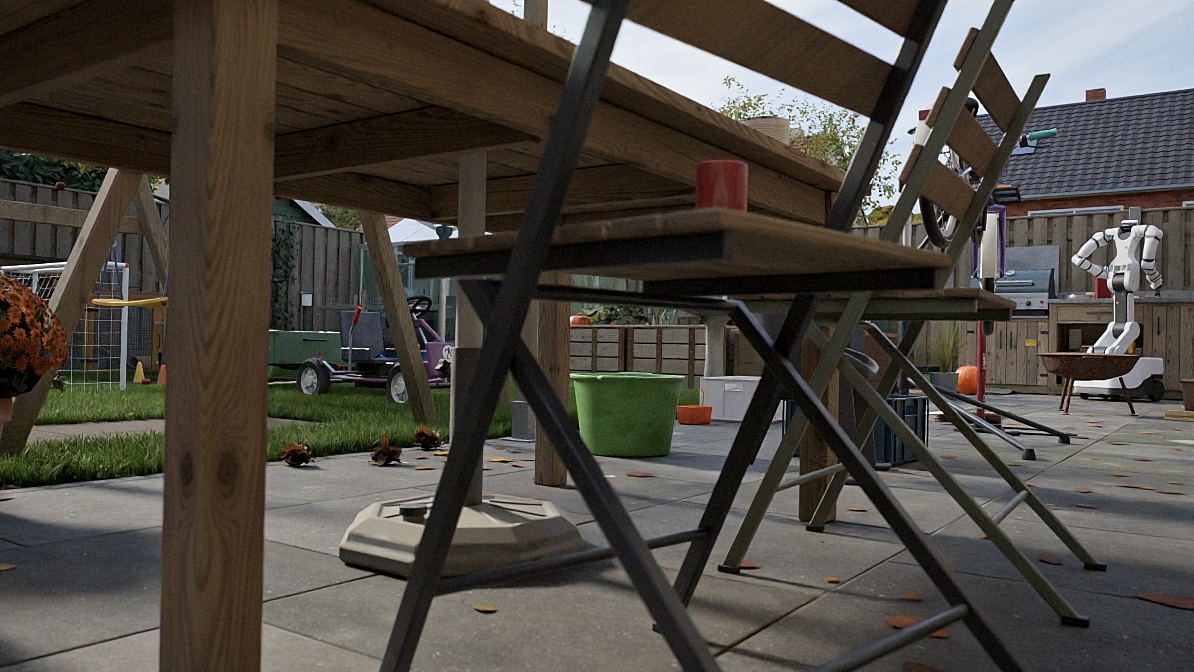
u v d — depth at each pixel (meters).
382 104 1.333
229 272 0.790
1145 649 1.150
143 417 3.977
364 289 12.098
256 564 0.816
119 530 1.724
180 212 0.799
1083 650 1.141
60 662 1.020
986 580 1.484
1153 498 2.406
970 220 1.709
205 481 0.775
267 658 1.047
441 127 1.315
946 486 1.335
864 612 1.286
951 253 1.726
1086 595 1.404
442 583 0.840
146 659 1.035
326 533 1.735
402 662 0.835
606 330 8.722
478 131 1.273
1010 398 7.891
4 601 1.248
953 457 3.257
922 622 0.815
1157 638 1.196
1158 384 7.838
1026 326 8.856
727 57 0.797
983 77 1.420
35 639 1.095
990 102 1.512
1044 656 1.115
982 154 1.621
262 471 0.820
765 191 1.710
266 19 0.817
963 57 1.311
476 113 1.081
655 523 1.910
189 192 0.792
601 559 0.988
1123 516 2.113
